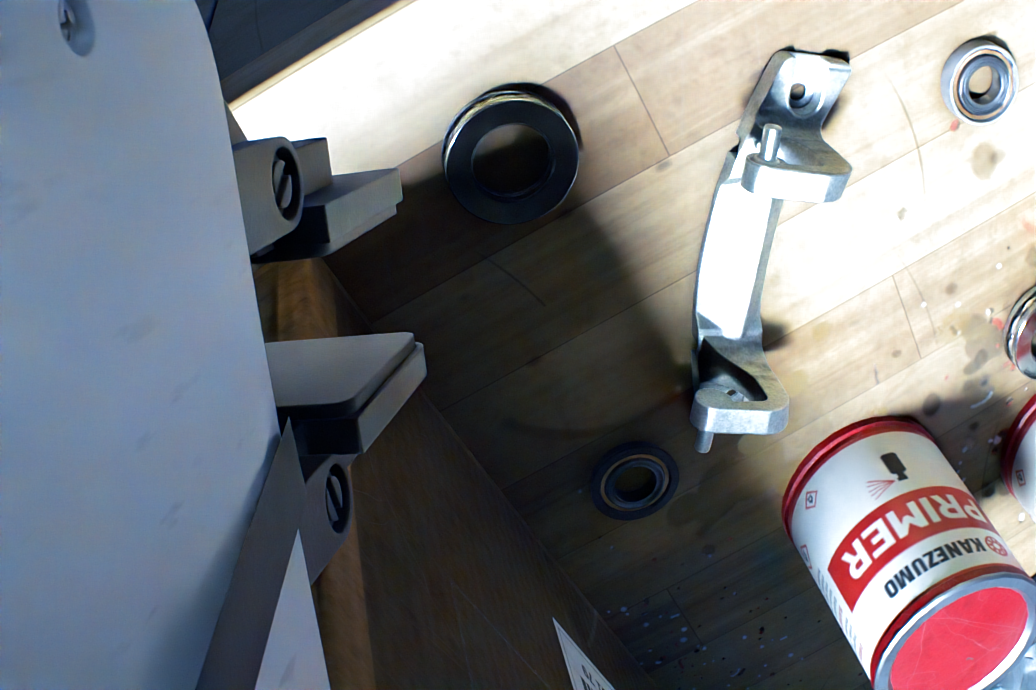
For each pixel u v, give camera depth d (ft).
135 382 0.270
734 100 1.216
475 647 0.974
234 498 0.327
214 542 0.307
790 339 1.392
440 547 1.046
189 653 0.281
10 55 0.229
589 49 1.159
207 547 0.302
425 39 1.122
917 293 1.393
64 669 0.219
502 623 1.094
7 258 0.220
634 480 1.459
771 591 1.616
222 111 0.357
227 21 1.797
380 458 1.025
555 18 1.135
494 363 1.332
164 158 0.303
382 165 1.183
